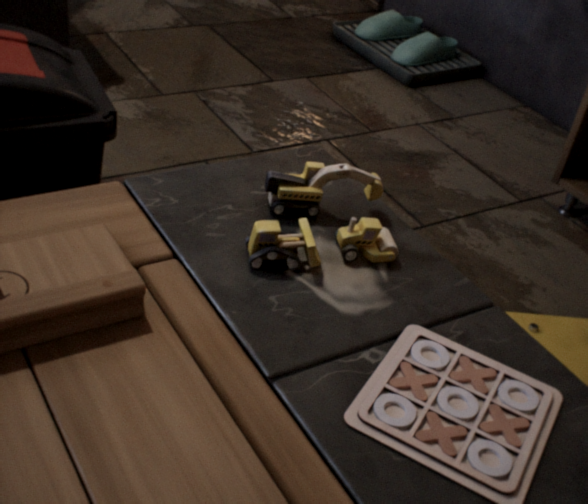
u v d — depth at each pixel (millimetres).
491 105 2486
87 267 728
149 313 688
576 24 2302
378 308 759
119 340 657
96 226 780
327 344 708
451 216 1916
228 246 807
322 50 2662
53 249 742
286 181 852
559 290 1728
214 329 705
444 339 732
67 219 807
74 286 652
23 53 1193
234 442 587
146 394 613
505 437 641
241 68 2452
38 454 555
